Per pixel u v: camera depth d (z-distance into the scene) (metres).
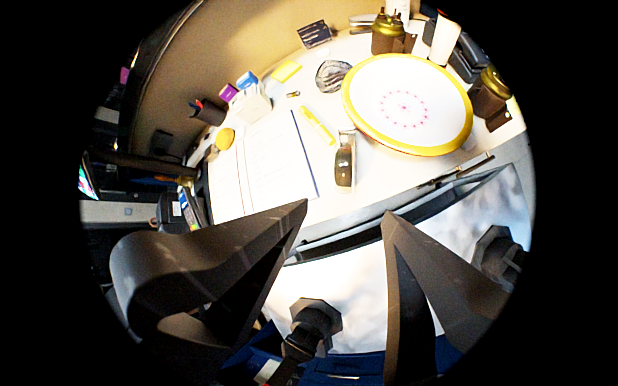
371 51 0.182
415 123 0.161
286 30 0.212
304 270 0.399
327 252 0.961
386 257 0.052
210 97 0.338
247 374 0.388
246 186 0.287
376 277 0.312
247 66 0.291
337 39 0.232
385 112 0.182
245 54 0.249
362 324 0.302
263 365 0.489
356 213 0.903
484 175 0.264
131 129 0.169
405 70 0.144
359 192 0.200
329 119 0.227
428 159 0.158
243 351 0.571
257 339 0.736
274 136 0.264
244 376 0.396
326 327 0.298
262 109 0.272
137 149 0.312
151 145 0.336
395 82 0.169
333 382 0.272
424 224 0.275
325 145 0.227
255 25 0.173
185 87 0.252
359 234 0.882
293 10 0.155
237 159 0.306
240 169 0.298
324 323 0.306
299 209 0.062
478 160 0.523
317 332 0.280
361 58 0.205
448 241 0.239
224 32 0.160
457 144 0.104
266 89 0.308
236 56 0.244
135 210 0.708
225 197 0.316
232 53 0.230
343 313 0.333
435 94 0.133
